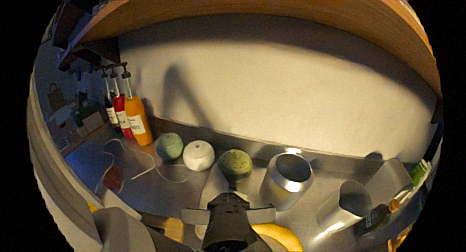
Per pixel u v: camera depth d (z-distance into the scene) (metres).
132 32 0.341
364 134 0.298
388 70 0.193
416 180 0.126
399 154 0.267
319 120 0.328
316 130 0.344
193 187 0.322
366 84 0.238
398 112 0.221
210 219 0.132
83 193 0.063
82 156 0.307
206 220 0.156
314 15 0.177
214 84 0.365
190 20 0.288
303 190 0.212
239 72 0.329
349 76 0.248
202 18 0.279
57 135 0.334
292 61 0.279
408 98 0.185
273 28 0.254
